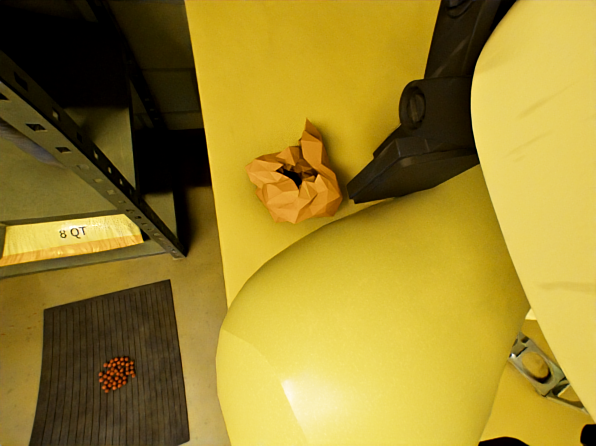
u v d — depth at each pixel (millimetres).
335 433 73
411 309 82
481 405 86
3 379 1084
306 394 75
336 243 97
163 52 937
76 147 475
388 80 471
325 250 95
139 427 1074
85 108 761
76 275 1178
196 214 1294
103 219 1034
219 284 1229
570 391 379
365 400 74
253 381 79
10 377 1086
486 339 88
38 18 806
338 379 74
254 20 469
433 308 83
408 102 81
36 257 1016
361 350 76
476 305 89
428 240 97
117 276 1193
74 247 1037
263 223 386
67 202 697
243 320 88
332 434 73
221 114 420
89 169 534
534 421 365
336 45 476
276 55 457
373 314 80
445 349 80
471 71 71
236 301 98
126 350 1126
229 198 389
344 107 448
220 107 423
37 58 779
